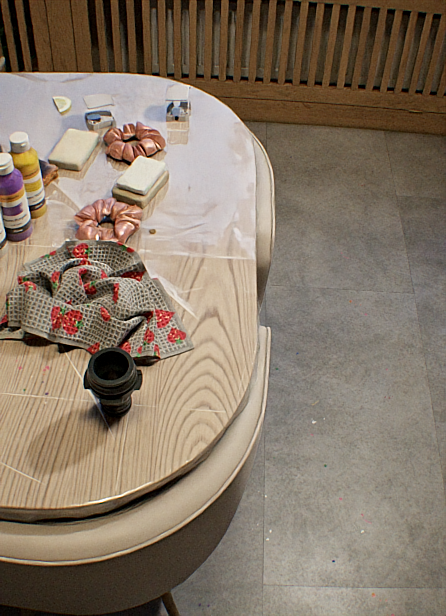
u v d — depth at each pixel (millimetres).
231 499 1054
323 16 2521
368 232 2383
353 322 2129
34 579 953
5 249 1205
